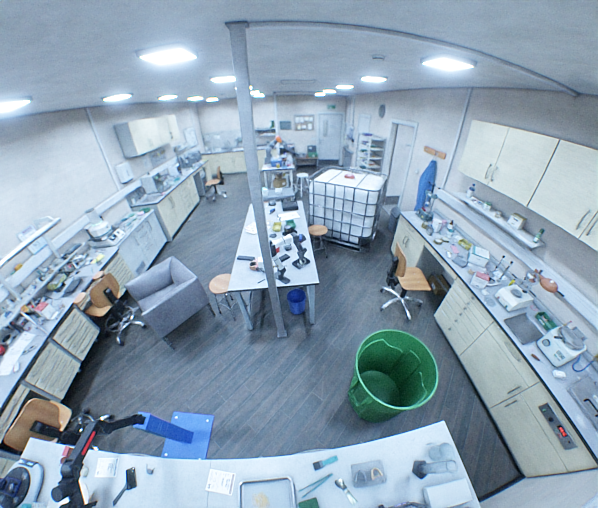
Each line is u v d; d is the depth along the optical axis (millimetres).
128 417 941
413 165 3656
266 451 1496
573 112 1135
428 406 1766
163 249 3787
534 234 1674
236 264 2243
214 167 7256
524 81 1256
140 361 2038
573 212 1120
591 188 978
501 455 1332
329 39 1057
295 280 2062
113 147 2889
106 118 2648
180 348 2223
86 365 1887
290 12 694
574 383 1051
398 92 3706
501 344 1531
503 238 1989
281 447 1528
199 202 5504
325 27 820
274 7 641
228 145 7352
